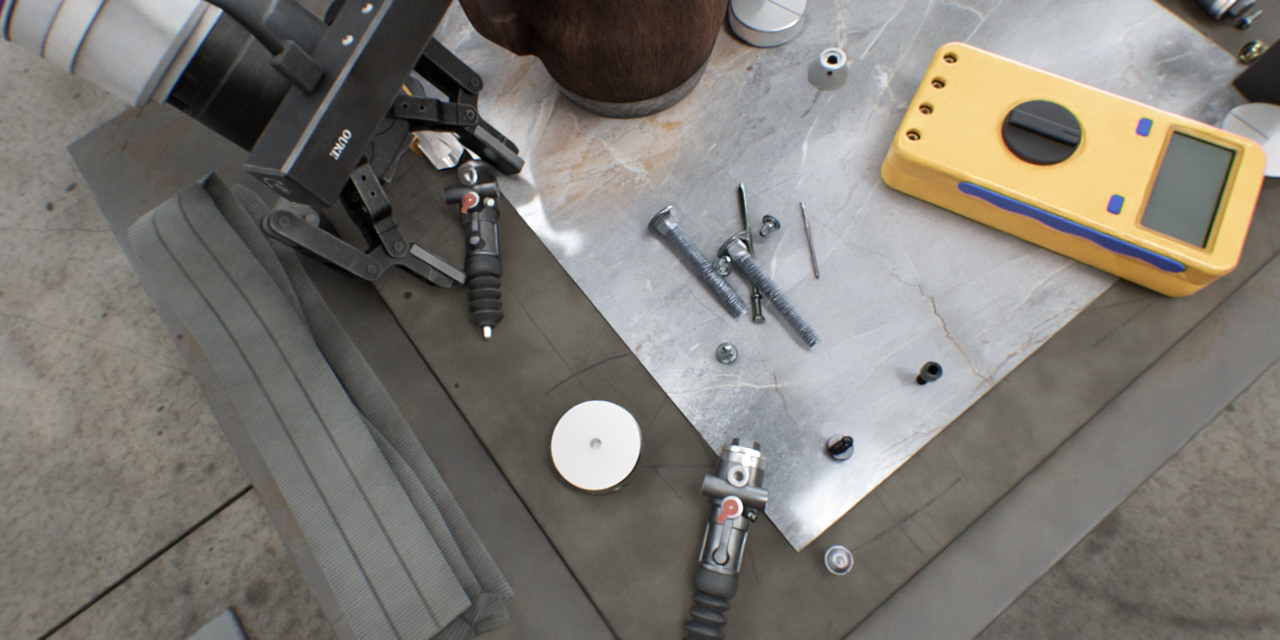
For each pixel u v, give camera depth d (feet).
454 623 1.068
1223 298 1.275
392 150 1.245
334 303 1.448
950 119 1.291
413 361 1.391
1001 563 1.182
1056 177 1.234
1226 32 1.459
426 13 1.017
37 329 3.788
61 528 3.408
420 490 1.149
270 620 3.185
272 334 1.237
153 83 0.998
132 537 3.365
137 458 3.496
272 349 1.228
